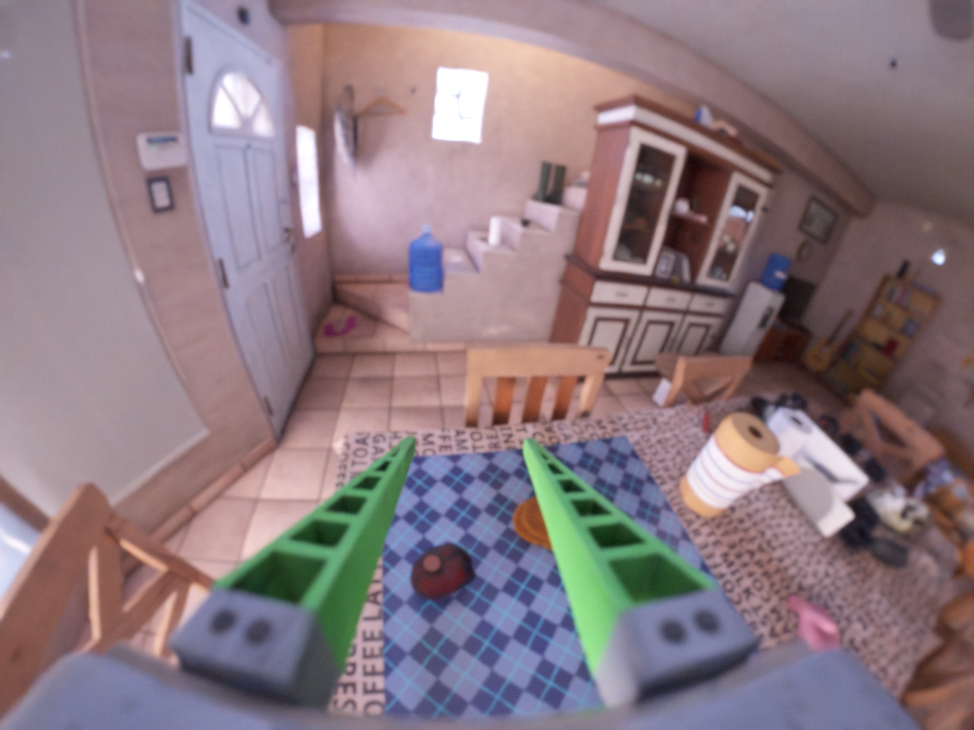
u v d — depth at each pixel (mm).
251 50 831
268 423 1428
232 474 1237
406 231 2600
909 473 746
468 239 2696
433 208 2530
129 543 357
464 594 446
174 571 445
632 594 56
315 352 2269
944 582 327
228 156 908
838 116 1187
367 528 65
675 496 648
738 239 2037
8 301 327
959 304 1414
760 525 569
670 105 2227
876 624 313
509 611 428
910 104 673
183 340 896
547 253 2211
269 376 1479
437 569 378
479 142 2261
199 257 864
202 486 1085
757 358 3000
